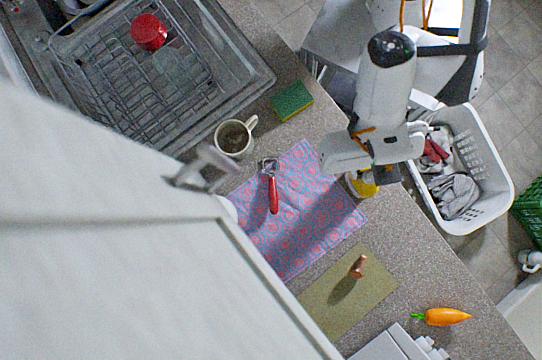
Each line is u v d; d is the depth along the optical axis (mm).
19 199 117
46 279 117
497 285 1860
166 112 1041
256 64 1082
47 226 134
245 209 1024
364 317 984
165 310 180
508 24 2075
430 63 657
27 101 170
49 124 179
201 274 268
